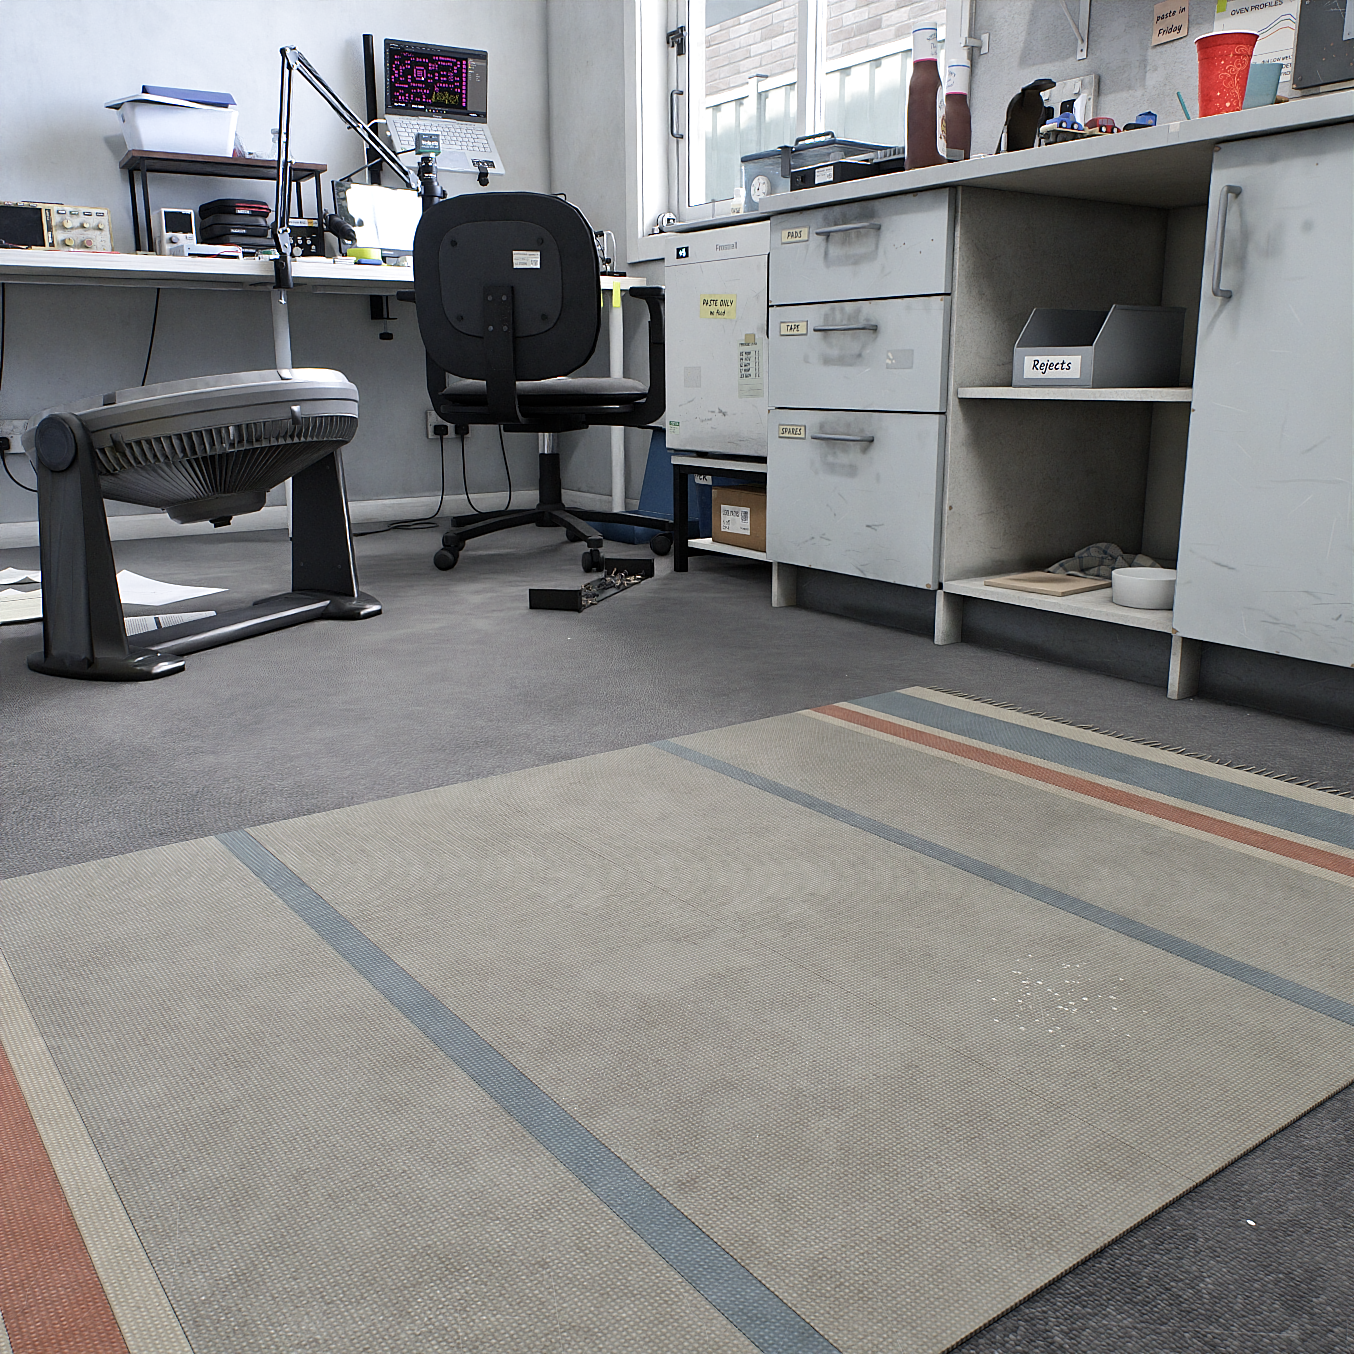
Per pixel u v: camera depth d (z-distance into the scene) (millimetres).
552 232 2736
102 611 1940
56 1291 646
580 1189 725
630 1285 649
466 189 4010
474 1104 810
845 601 2439
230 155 3386
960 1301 637
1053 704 1790
